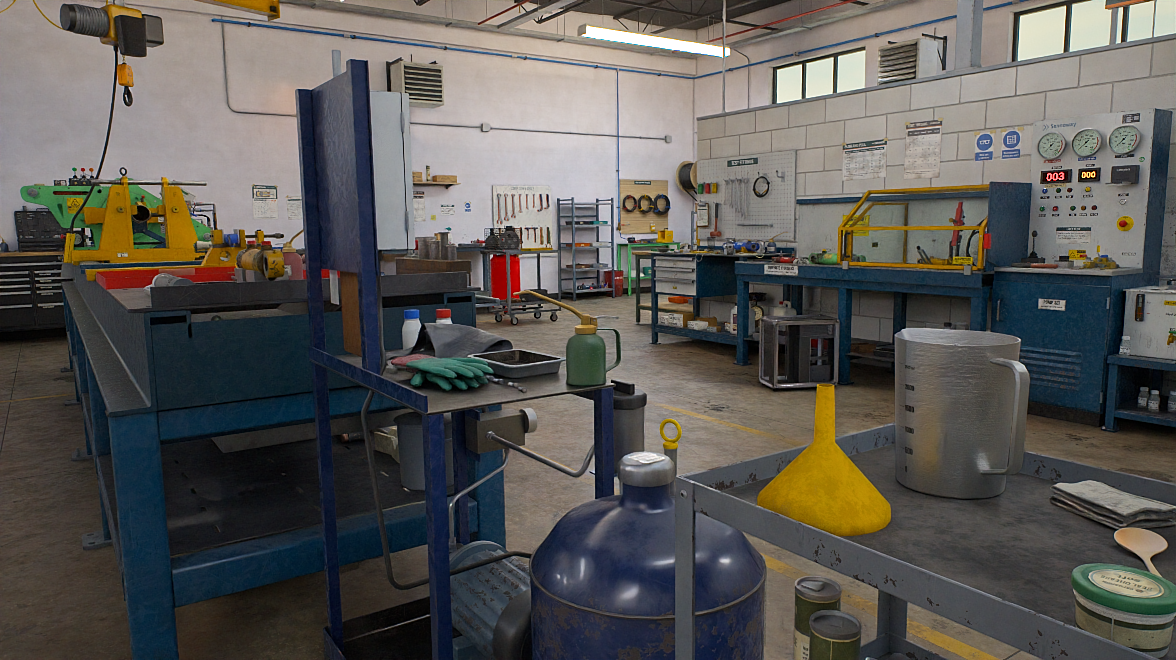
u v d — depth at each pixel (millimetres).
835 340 5552
